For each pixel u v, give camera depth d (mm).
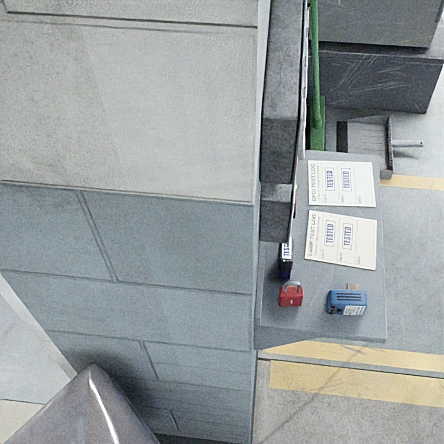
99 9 385
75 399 947
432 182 2018
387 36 1945
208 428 1358
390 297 1805
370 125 2152
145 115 467
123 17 388
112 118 476
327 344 1733
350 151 2093
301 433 1607
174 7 376
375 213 1065
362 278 999
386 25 1909
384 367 1693
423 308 1783
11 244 689
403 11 1857
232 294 729
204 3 371
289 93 591
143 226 615
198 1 370
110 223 619
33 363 1731
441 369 1685
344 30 1946
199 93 439
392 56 1974
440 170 2044
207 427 1351
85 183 560
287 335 1054
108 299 791
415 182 2020
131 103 458
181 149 498
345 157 1132
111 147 508
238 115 454
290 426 1617
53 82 449
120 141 499
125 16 387
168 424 1374
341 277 1001
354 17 1899
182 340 889
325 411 1635
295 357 1717
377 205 1074
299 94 592
